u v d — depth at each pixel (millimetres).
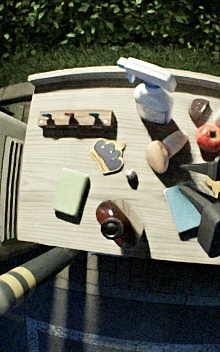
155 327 1424
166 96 370
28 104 1470
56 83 550
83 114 509
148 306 1422
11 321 1686
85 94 536
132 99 513
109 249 562
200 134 439
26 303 1625
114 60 1207
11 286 656
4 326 1714
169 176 515
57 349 1616
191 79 441
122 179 539
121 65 303
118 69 467
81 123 513
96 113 474
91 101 535
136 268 1416
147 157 505
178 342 1402
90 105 537
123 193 542
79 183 536
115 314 1476
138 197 536
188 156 499
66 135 558
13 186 871
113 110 526
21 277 729
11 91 1386
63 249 1136
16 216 920
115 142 534
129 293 1441
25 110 1480
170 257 532
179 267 1360
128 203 542
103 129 537
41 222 595
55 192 554
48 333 1613
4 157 783
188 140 495
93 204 560
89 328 1530
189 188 326
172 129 501
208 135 431
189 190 322
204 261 514
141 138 520
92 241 570
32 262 867
